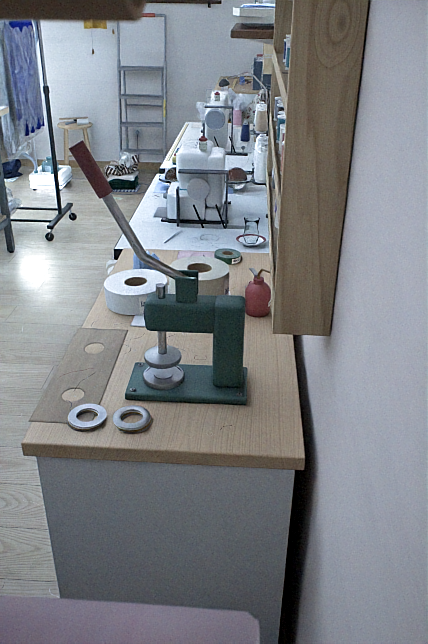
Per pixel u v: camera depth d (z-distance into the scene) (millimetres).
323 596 942
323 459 1004
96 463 1097
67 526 1180
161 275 1568
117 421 1106
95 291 3451
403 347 529
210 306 1117
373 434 634
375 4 715
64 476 1117
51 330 3049
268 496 1109
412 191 520
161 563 1214
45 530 1917
